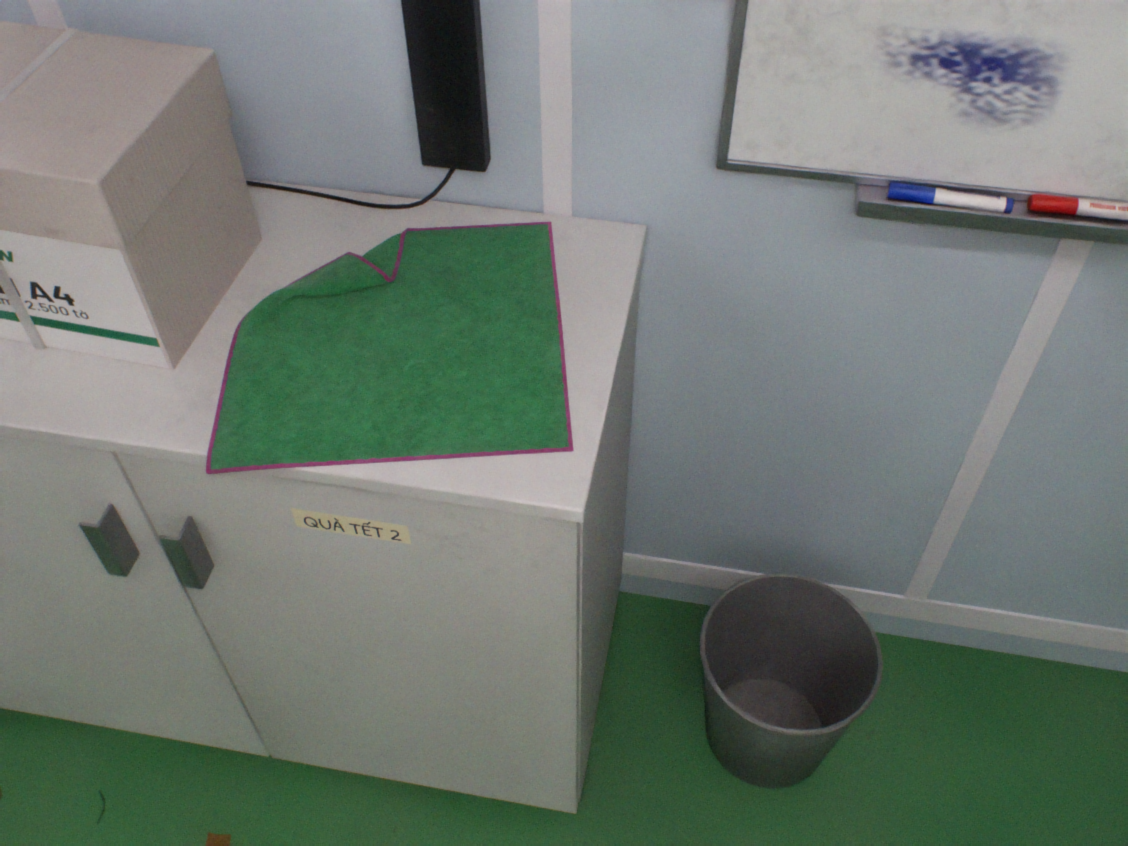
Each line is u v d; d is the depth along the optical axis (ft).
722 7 3.614
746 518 5.705
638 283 4.514
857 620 5.349
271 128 4.351
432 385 3.734
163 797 5.658
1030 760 5.774
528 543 3.626
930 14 3.429
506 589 3.878
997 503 5.238
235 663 4.791
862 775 5.721
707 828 5.538
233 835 5.525
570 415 3.648
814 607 5.553
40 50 3.651
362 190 4.505
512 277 4.106
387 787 5.687
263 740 5.426
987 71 3.531
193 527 3.929
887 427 4.983
